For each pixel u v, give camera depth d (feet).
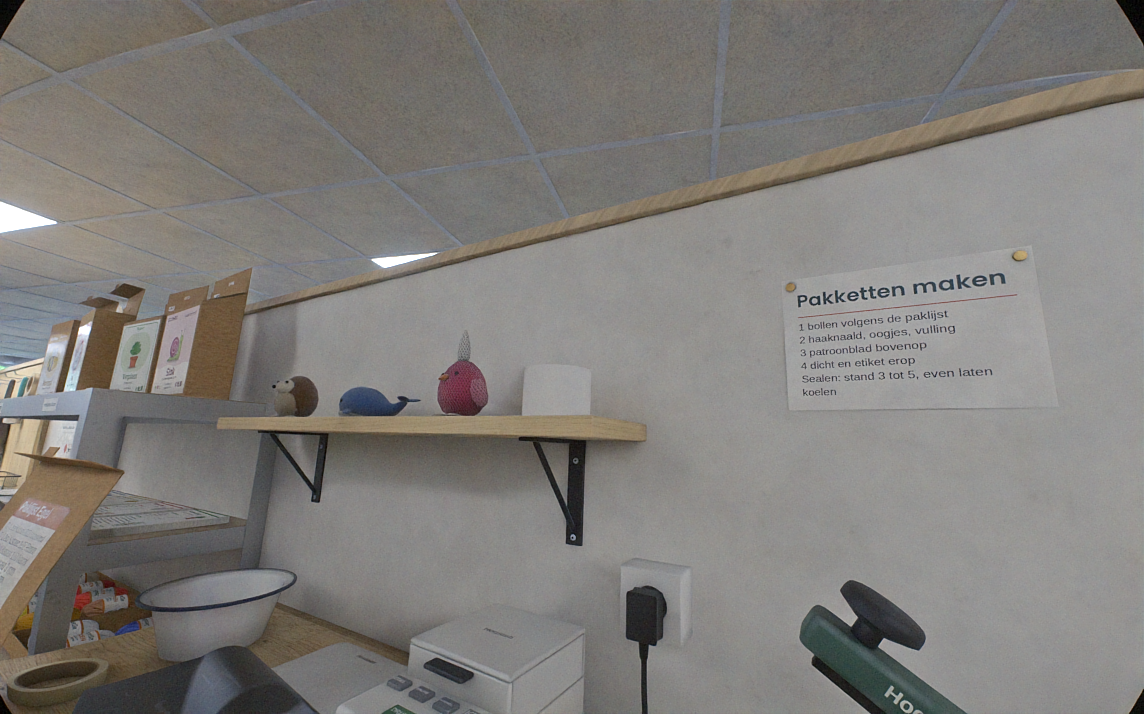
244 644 2.204
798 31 3.485
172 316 3.214
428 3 3.369
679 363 1.790
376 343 2.822
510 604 1.988
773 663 1.446
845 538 1.407
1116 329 1.187
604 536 1.821
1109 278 1.211
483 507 2.161
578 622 1.811
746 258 1.726
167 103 4.502
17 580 1.514
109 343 3.720
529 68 3.916
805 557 1.453
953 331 1.358
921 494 1.331
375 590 2.437
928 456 1.338
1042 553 1.184
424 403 2.500
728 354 1.697
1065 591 1.151
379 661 2.005
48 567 1.474
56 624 2.254
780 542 1.497
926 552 1.302
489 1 3.335
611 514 1.823
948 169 1.442
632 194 5.825
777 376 1.595
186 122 4.764
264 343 3.572
